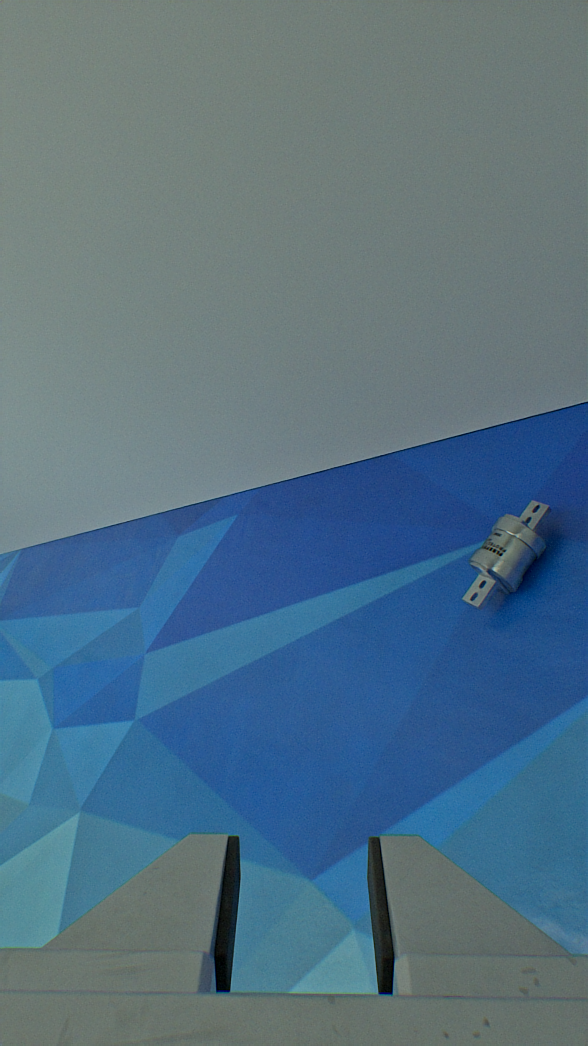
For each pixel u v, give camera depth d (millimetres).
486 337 445
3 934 547
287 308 469
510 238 387
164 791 520
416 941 117
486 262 403
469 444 512
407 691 435
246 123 375
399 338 464
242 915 424
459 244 398
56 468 720
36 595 815
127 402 599
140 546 727
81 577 770
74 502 769
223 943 122
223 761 499
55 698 676
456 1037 85
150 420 611
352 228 408
